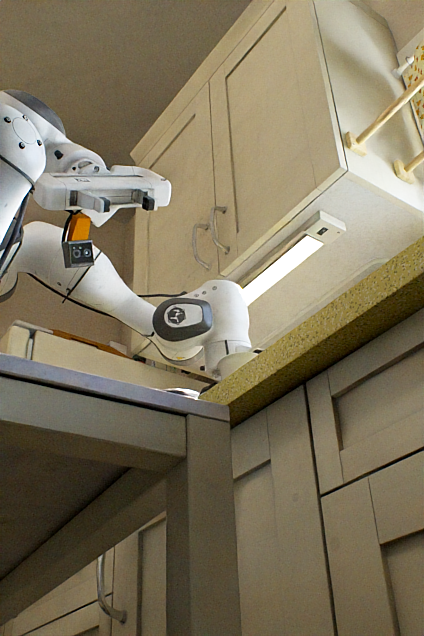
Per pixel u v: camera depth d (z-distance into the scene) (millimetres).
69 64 2468
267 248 1575
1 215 772
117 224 3115
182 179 2003
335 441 776
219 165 1820
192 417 570
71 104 2606
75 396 529
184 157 2039
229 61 1969
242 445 914
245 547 859
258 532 847
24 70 2481
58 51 2424
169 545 539
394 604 656
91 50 2426
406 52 1830
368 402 764
